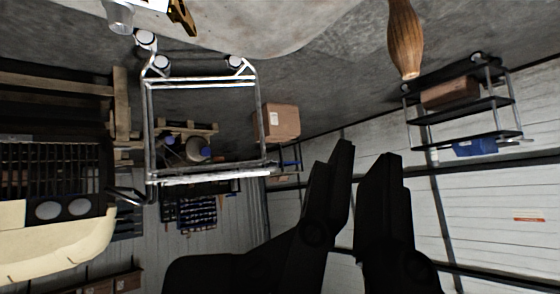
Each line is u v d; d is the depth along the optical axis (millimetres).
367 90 3158
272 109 3150
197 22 380
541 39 2530
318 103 3410
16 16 1554
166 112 3153
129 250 5911
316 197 103
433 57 2533
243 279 82
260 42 440
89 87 2029
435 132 3668
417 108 3847
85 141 1744
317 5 372
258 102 1801
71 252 1668
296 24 406
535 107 2983
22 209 1560
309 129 4830
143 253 6051
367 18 1810
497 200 3200
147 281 6018
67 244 1622
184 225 6380
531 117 3003
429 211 3736
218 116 3491
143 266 6016
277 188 6455
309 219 92
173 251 6405
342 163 105
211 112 3304
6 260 1504
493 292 3265
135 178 6198
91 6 342
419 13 1848
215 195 6699
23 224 1553
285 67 2332
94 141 1768
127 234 5902
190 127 3512
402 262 89
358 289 4656
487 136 2448
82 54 1905
